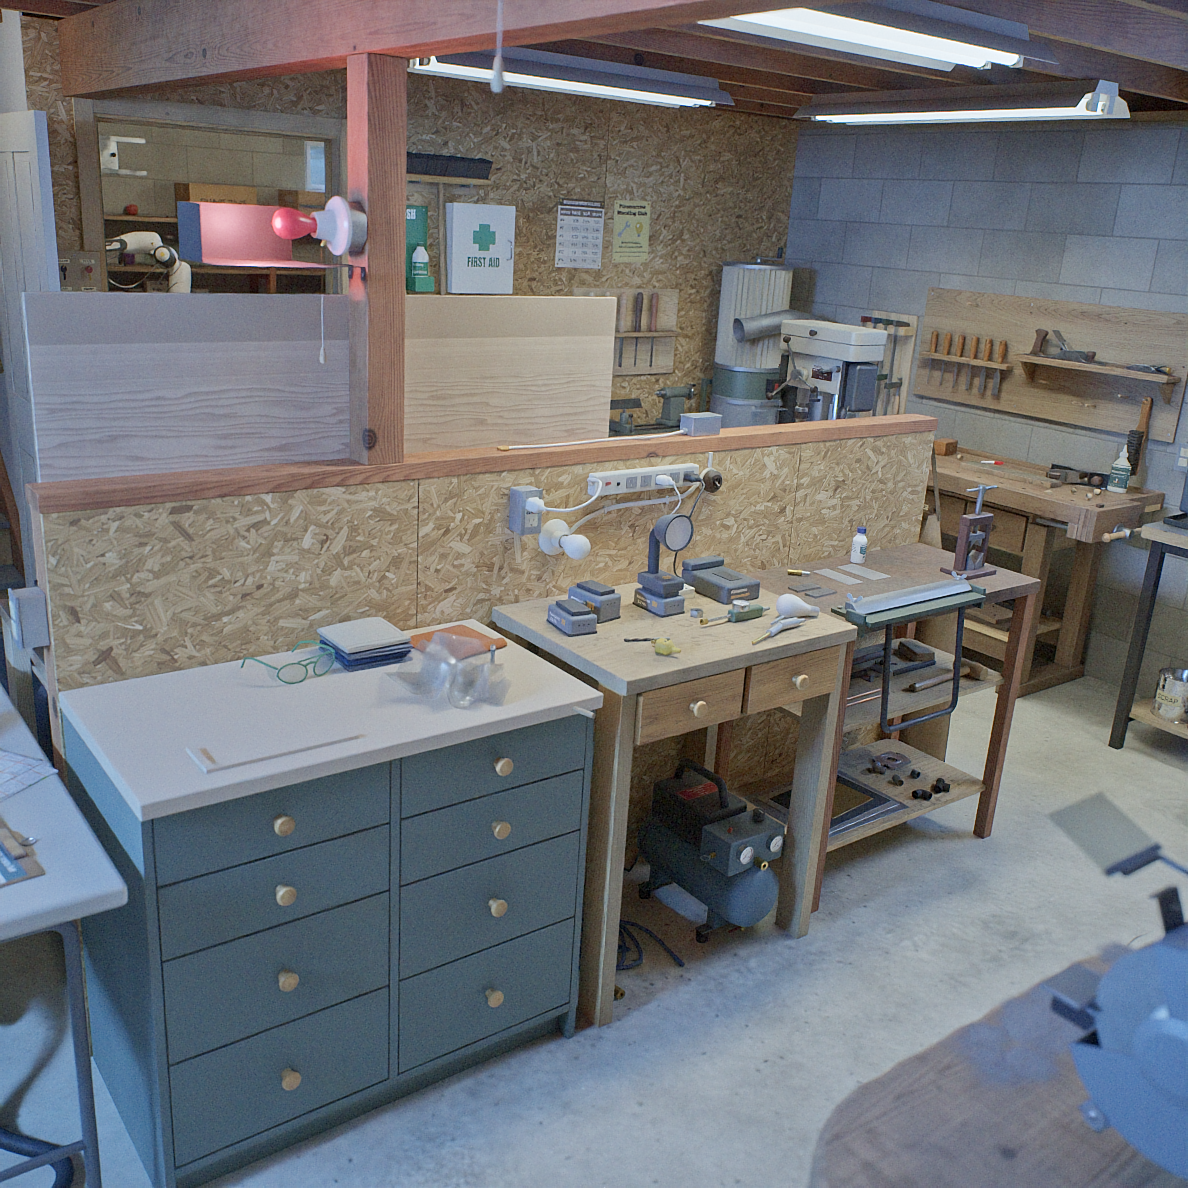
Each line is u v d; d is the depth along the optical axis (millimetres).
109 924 2185
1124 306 4745
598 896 2630
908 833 3672
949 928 3183
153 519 2267
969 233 5271
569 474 2842
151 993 1990
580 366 2883
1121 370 4664
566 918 2557
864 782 3595
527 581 2858
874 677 3455
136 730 2108
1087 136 4770
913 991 2910
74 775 2252
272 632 2487
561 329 2819
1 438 5089
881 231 5657
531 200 5169
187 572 2338
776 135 5902
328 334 2470
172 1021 2028
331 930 2177
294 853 2080
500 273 5046
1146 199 4614
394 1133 2367
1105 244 4773
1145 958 1149
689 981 2895
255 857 2034
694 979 2904
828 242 5929
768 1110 2490
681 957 2987
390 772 2159
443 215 4862
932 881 3409
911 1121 1240
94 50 3617
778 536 3357
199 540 2334
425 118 4768
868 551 3615
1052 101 3800
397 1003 2326
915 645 3654
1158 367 4593
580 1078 2548
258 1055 2159
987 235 5199
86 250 4154
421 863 2261
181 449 2353
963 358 5313
